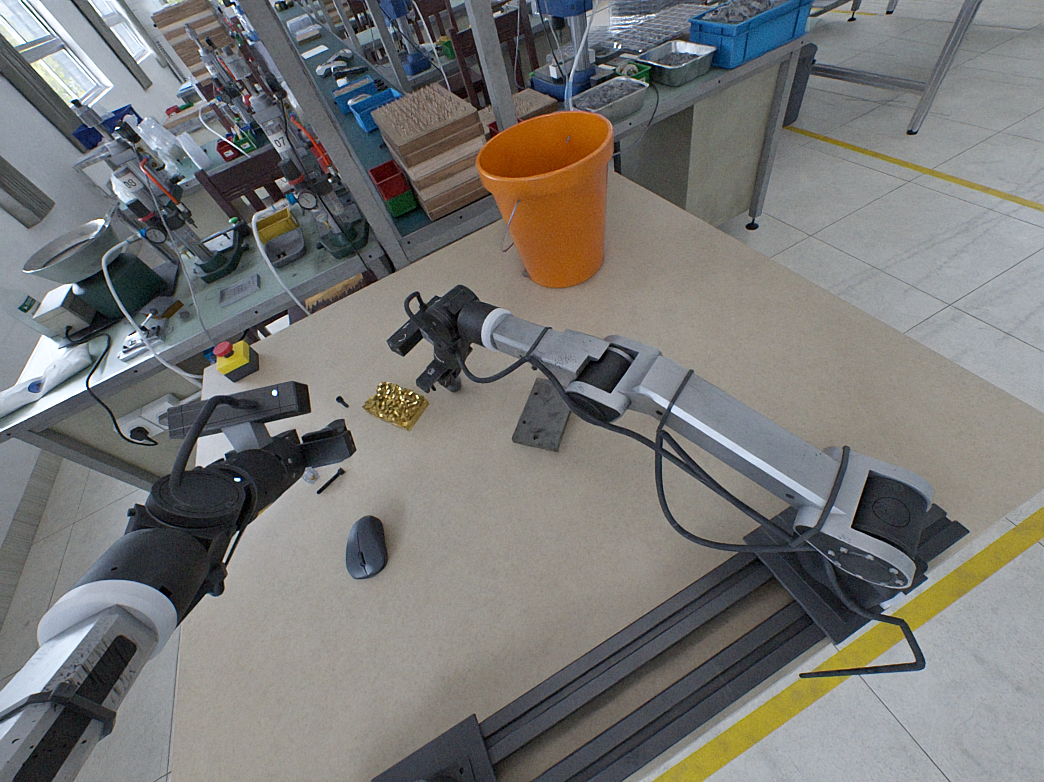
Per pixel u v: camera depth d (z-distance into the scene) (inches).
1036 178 68.68
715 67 54.37
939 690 35.78
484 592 22.46
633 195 42.30
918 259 64.25
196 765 20.61
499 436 28.34
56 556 68.59
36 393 43.99
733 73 53.07
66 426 46.26
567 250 32.35
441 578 23.45
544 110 57.05
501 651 20.58
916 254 64.93
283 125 40.66
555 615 21.00
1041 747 32.48
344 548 25.97
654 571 21.16
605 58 60.52
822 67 91.20
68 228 117.94
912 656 37.49
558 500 24.63
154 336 44.42
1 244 95.33
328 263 46.57
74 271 44.64
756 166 69.03
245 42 143.51
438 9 112.06
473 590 22.65
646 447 25.36
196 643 24.45
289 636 23.44
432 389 32.00
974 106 84.35
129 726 49.57
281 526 28.04
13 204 101.11
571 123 32.37
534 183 27.04
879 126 87.69
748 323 29.21
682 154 62.83
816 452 14.74
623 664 17.84
